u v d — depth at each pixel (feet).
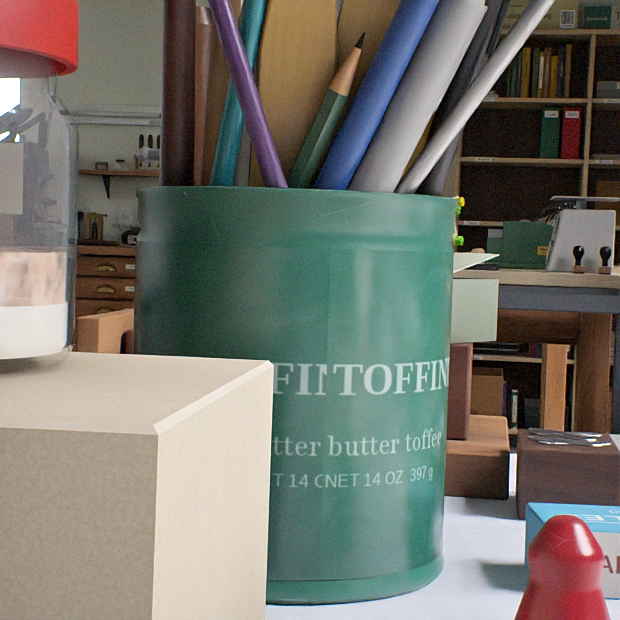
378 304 1.312
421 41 1.295
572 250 10.268
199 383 0.937
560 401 15.429
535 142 21.410
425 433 1.370
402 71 1.286
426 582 1.387
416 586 1.371
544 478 1.749
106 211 22.490
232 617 0.984
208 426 0.857
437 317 1.378
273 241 1.288
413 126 1.301
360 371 1.307
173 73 1.343
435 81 1.292
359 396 1.309
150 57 22.249
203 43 1.491
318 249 1.287
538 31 20.203
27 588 0.730
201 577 0.857
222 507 0.921
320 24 1.298
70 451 0.723
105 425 0.723
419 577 1.374
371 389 1.314
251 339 1.295
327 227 1.289
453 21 1.279
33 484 0.727
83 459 0.723
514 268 11.331
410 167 1.345
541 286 10.075
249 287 1.293
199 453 0.832
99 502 0.723
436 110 1.366
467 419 2.009
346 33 1.318
